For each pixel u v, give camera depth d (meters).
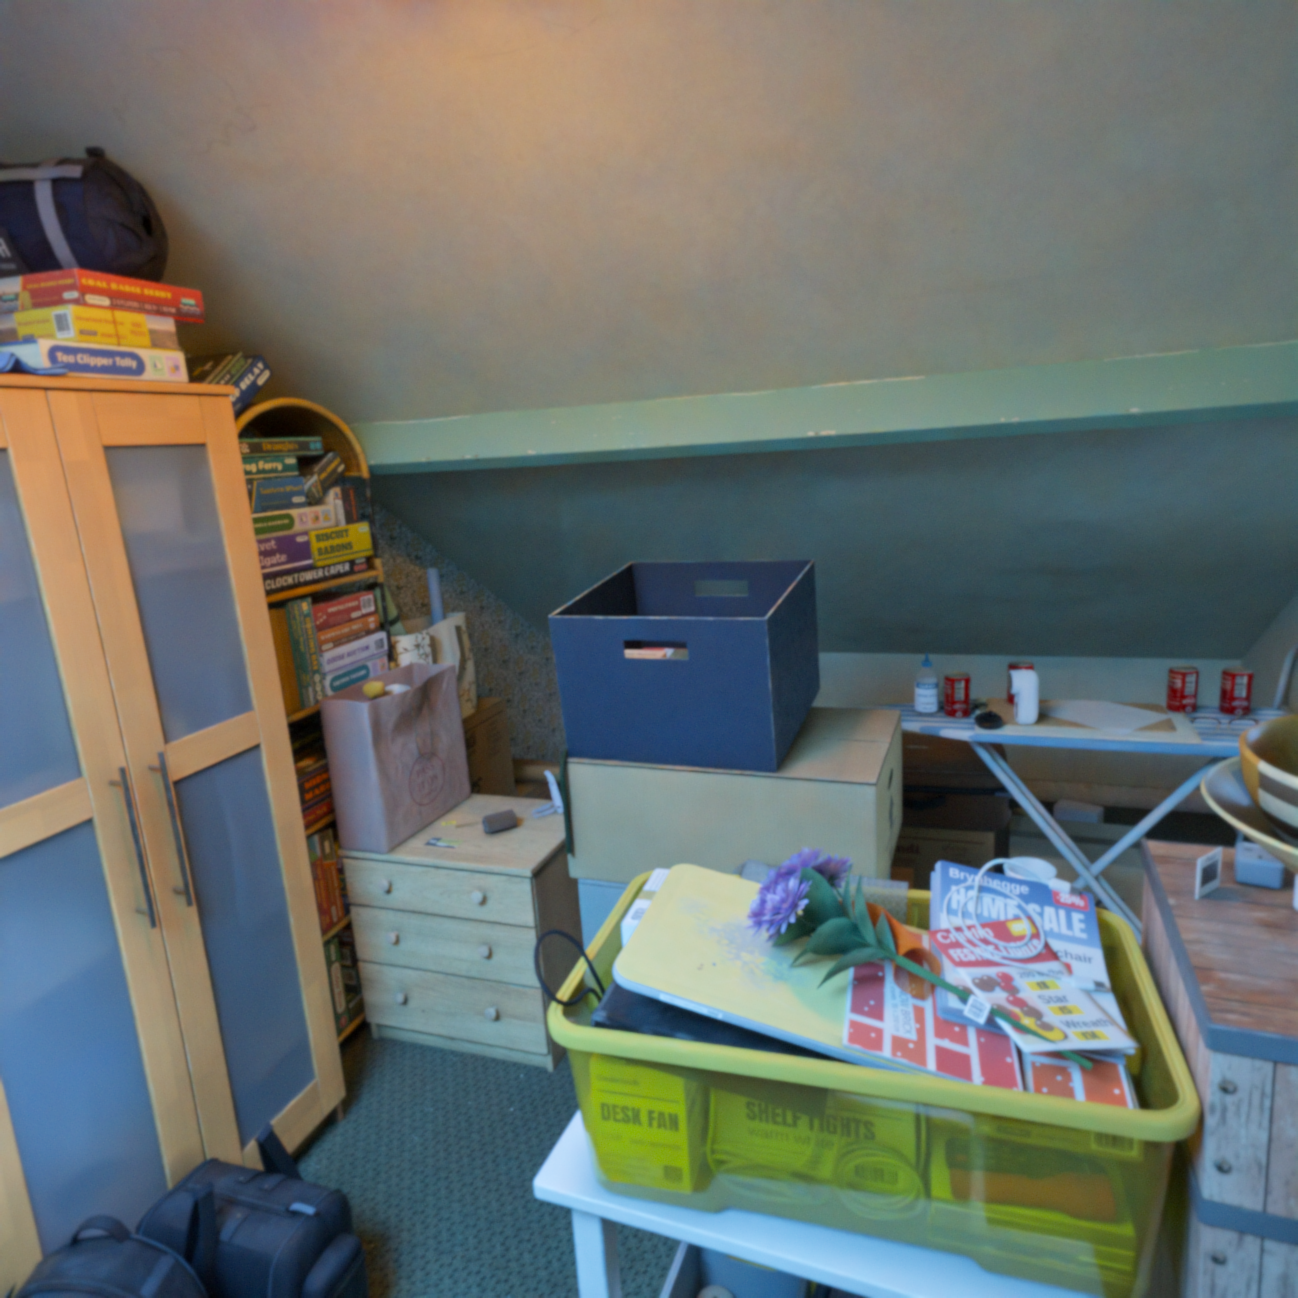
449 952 2.456
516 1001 2.417
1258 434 2.197
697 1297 1.758
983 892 1.238
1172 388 1.931
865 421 2.141
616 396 2.371
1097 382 1.988
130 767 1.720
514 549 3.443
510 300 2.061
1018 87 1.433
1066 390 2.005
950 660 3.955
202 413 1.861
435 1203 2.066
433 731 2.631
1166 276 1.760
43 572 1.560
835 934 1.085
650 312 2.037
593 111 1.565
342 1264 1.684
